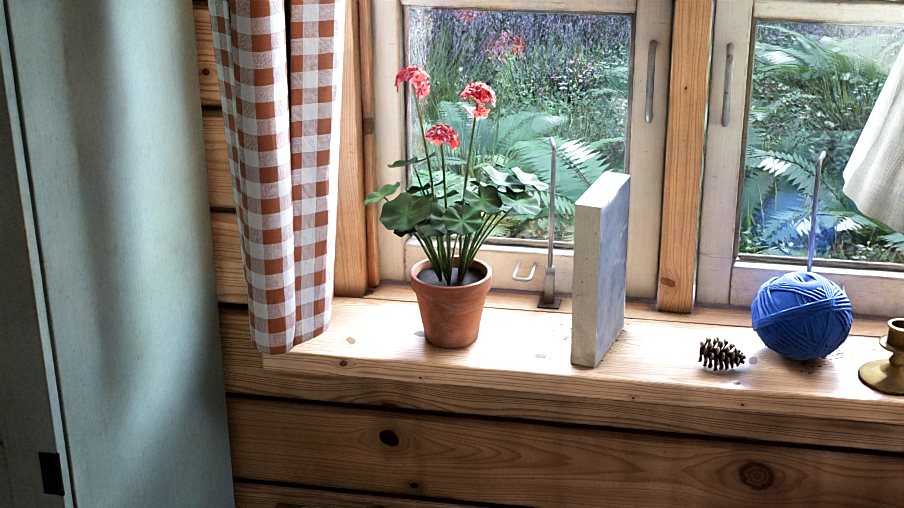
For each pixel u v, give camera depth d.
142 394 1.588
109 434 1.505
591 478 1.840
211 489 1.844
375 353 1.646
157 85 1.570
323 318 1.575
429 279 1.660
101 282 1.458
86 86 1.391
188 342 1.722
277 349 1.532
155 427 1.634
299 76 1.447
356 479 1.912
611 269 1.605
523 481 1.862
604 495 1.846
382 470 1.898
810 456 1.765
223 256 1.812
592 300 1.574
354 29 1.664
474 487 1.880
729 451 1.784
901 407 1.528
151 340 1.604
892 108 1.307
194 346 1.744
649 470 1.818
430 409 1.846
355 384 1.852
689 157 1.660
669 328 1.704
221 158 1.756
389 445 1.879
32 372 1.356
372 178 1.759
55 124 1.330
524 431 1.830
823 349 1.575
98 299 1.453
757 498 1.804
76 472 1.429
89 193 1.415
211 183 1.773
